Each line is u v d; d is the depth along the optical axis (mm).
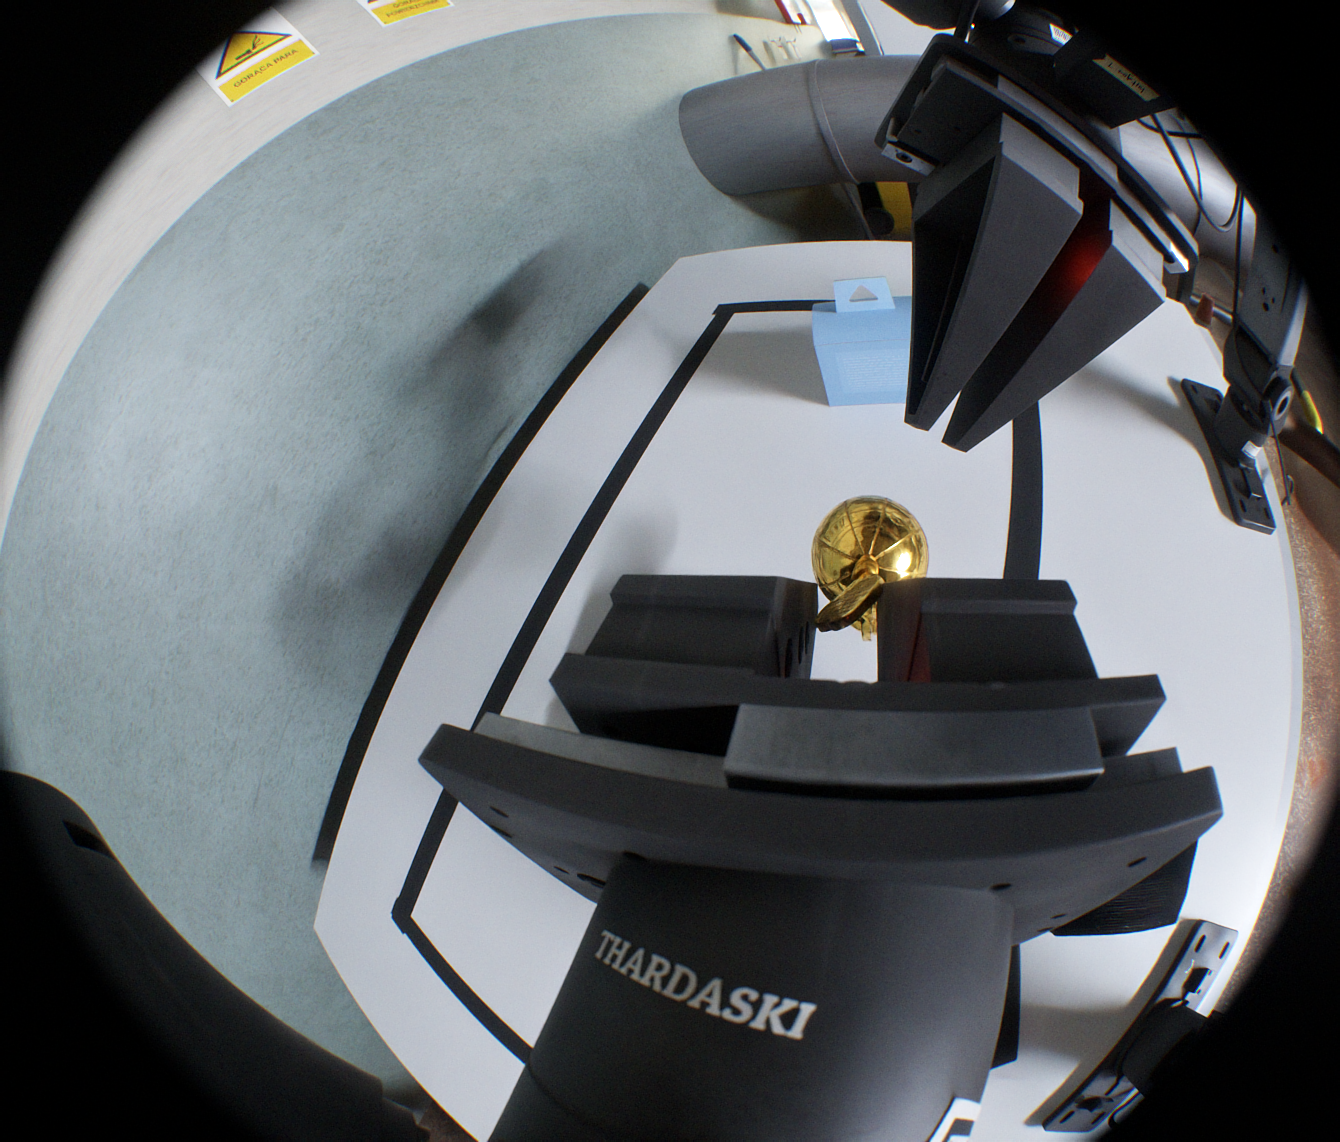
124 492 225
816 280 514
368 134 299
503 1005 252
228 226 216
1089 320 66
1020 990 124
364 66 198
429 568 667
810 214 1411
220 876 346
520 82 417
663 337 580
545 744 55
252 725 436
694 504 412
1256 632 118
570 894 289
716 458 427
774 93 580
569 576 437
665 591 68
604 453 504
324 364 433
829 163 714
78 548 165
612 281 794
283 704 482
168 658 312
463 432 654
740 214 1055
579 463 515
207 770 361
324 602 525
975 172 58
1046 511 265
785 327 485
